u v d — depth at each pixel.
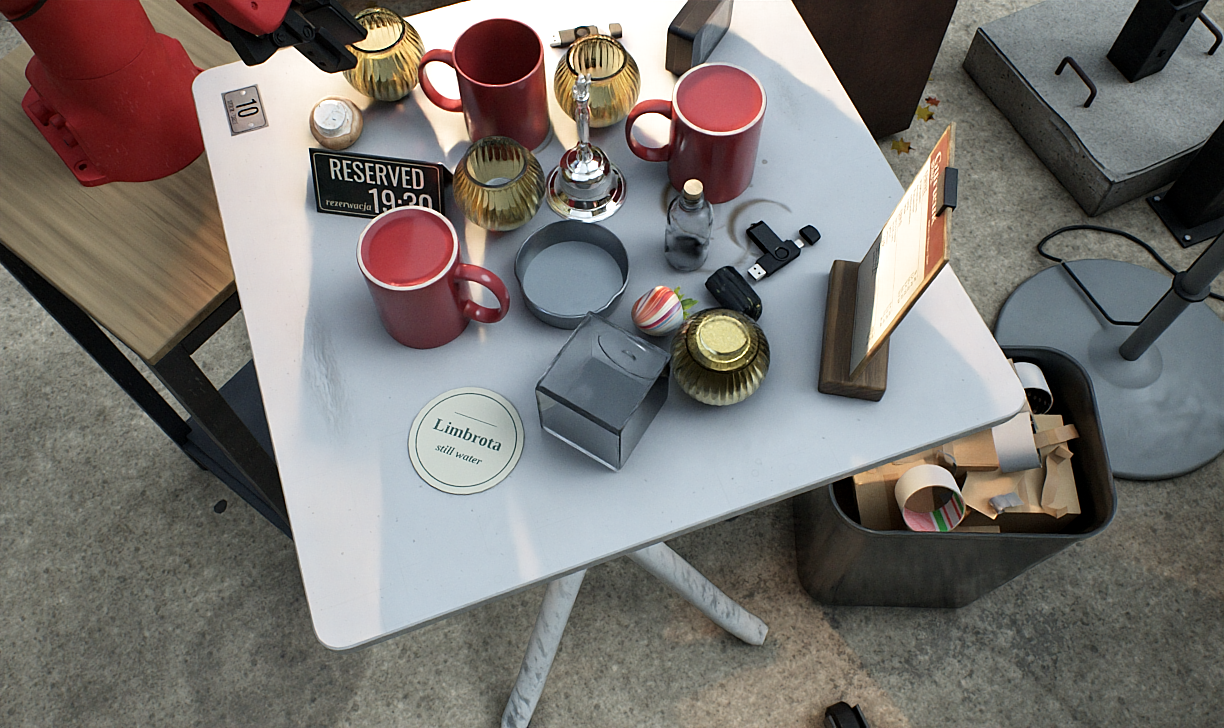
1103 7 2.349
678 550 1.919
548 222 0.954
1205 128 2.191
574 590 1.661
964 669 1.816
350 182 0.938
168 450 2.026
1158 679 1.805
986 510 1.461
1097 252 2.201
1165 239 2.213
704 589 1.740
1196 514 1.938
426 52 0.946
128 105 1.058
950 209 0.696
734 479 0.837
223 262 1.086
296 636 1.859
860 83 2.100
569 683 1.814
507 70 0.995
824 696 1.799
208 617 1.877
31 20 0.944
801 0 1.820
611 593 1.884
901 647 1.835
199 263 1.086
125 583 1.907
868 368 0.854
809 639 1.843
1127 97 2.231
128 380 1.665
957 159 2.317
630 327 0.902
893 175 0.972
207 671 1.834
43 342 2.139
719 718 1.784
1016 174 2.296
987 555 1.517
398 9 2.549
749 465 0.842
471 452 0.849
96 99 1.041
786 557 1.910
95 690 1.822
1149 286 2.130
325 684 1.820
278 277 0.931
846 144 0.990
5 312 2.172
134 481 1.997
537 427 0.860
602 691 1.807
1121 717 1.777
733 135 0.875
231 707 1.805
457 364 0.888
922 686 1.804
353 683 1.820
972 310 0.905
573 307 0.908
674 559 1.702
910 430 0.855
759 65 1.036
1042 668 1.815
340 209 0.957
